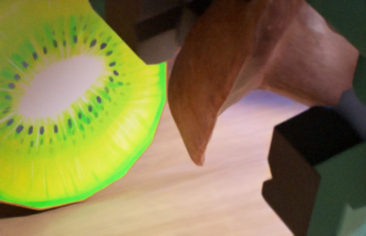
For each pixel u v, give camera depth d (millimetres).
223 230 220
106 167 243
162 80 244
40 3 223
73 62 231
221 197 234
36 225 236
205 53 135
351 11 91
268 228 218
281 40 142
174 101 145
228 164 250
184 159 256
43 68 228
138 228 227
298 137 128
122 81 239
